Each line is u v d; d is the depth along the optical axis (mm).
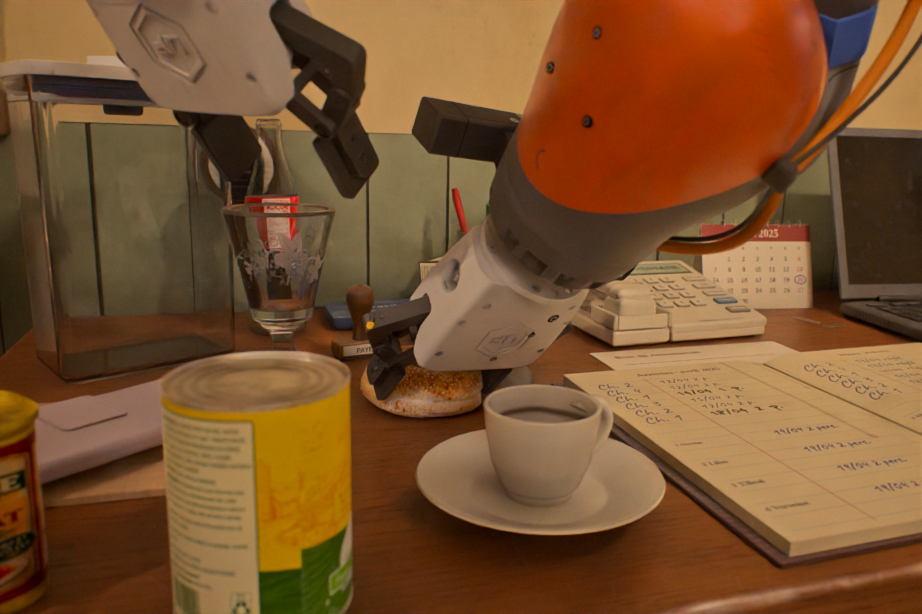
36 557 335
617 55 336
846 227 964
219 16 337
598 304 880
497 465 424
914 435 547
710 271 969
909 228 984
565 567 379
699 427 538
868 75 380
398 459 497
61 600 340
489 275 463
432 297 497
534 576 370
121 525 405
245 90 367
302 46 359
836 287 1140
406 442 524
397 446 517
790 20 317
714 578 373
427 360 510
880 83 1090
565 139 374
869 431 541
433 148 480
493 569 375
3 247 801
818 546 395
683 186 365
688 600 355
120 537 393
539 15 923
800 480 459
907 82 1104
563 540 404
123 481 444
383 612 339
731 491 442
